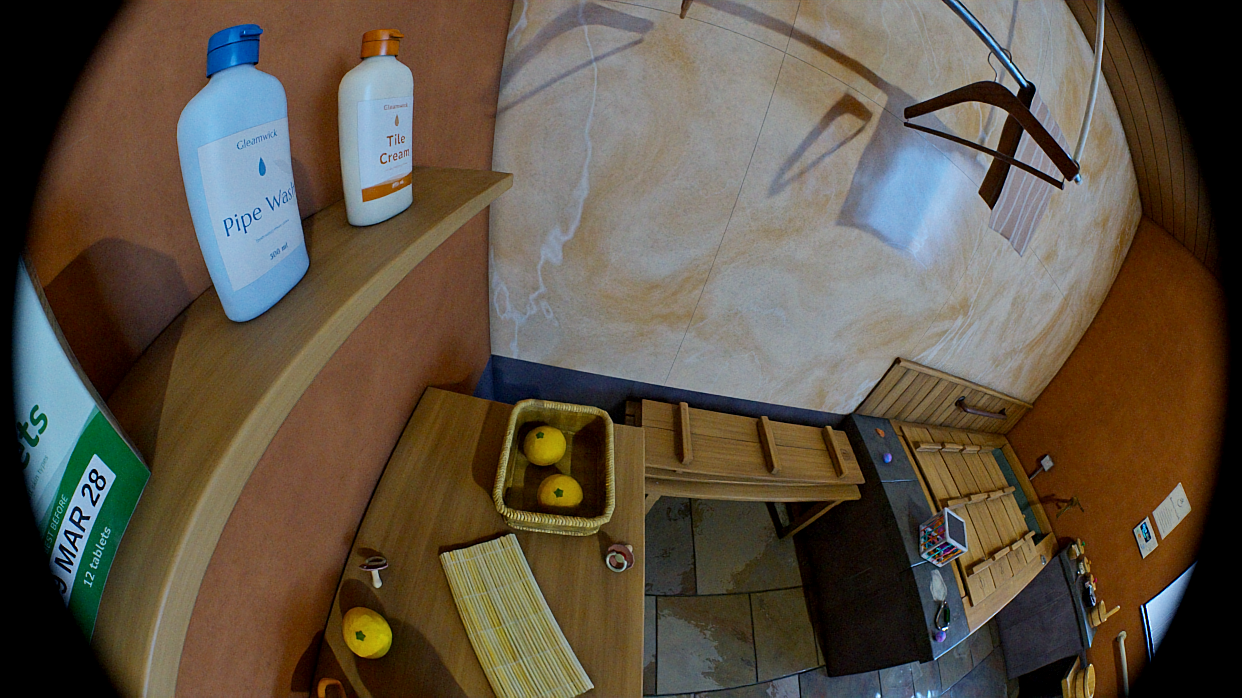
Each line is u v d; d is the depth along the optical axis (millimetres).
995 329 873
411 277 472
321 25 125
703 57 516
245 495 166
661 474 937
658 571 1092
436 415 553
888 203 667
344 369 336
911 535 771
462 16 319
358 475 378
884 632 662
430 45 293
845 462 1033
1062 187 154
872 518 936
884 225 708
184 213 84
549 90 574
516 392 1171
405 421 525
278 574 188
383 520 387
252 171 87
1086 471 626
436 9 259
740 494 944
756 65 513
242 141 72
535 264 851
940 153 542
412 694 223
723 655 861
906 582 673
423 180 327
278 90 81
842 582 955
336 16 134
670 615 967
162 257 74
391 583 326
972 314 846
